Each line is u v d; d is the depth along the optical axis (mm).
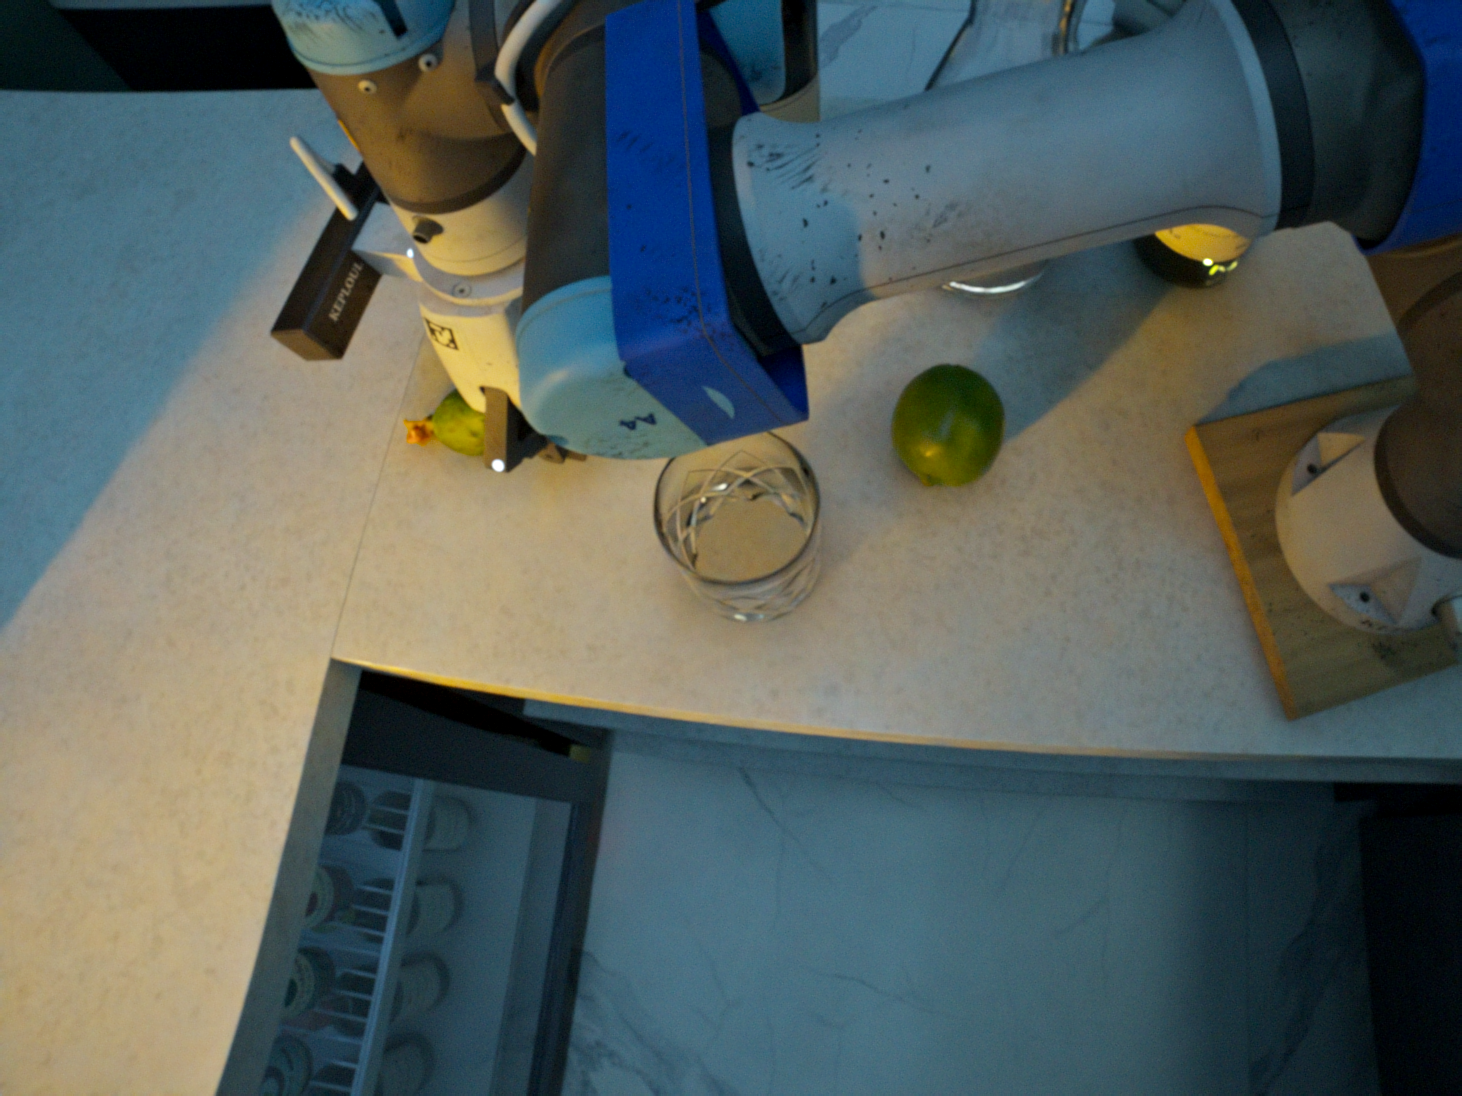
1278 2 186
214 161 661
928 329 576
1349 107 181
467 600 504
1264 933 1174
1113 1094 1091
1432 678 471
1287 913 1184
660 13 243
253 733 469
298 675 484
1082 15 1980
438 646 493
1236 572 500
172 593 506
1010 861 1236
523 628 497
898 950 1186
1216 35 190
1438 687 469
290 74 893
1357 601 454
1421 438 384
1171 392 554
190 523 526
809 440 545
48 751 463
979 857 1240
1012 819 1262
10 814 448
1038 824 1258
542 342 215
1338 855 1216
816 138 220
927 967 1175
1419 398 396
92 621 498
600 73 246
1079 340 571
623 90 236
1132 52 202
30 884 433
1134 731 467
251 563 514
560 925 1059
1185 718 468
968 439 484
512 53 259
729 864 1242
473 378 413
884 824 1264
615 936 1197
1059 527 518
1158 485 528
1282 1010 1127
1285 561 488
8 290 612
